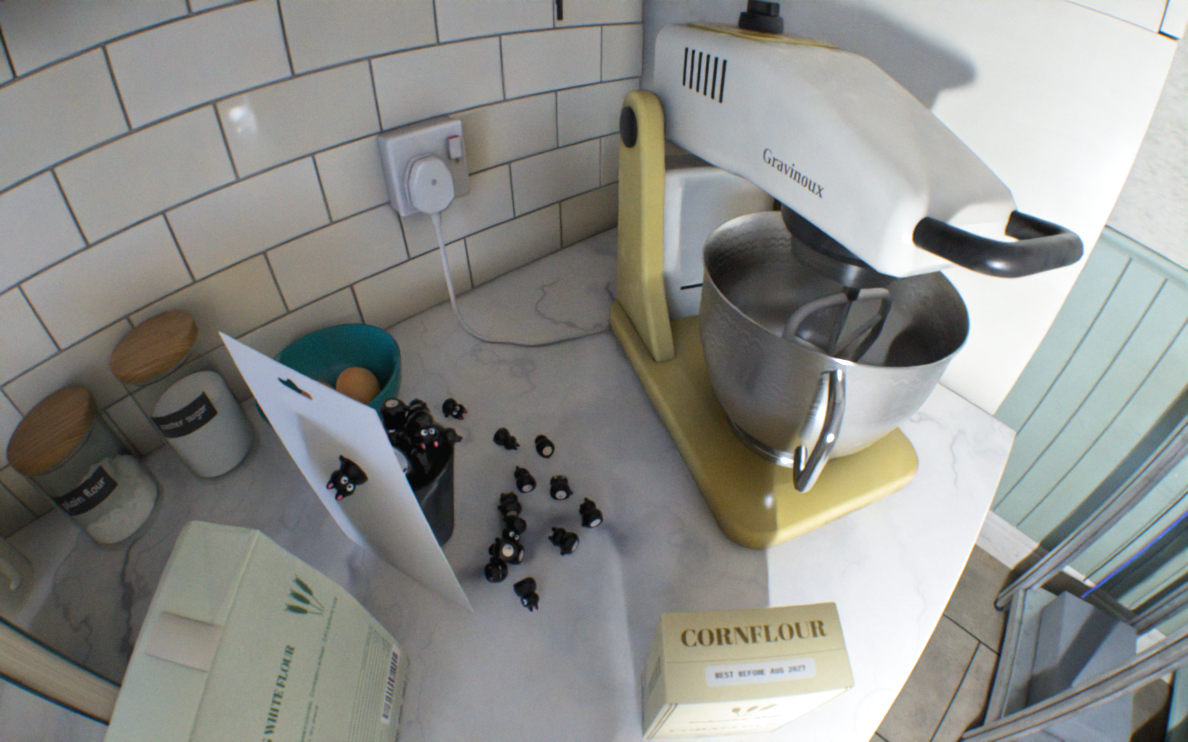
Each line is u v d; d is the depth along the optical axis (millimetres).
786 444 351
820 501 375
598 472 439
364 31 393
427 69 457
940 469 431
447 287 621
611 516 405
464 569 366
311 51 370
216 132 349
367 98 432
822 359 279
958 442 455
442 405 477
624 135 434
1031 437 1040
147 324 353
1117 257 736
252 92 354
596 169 693
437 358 551
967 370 490
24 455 257
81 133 264
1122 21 234
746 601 346
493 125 546
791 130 271
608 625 335
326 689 189
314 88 391
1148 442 785
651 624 335
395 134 456
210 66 316
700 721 222
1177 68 500
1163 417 742
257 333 468
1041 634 890
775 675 195
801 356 286
